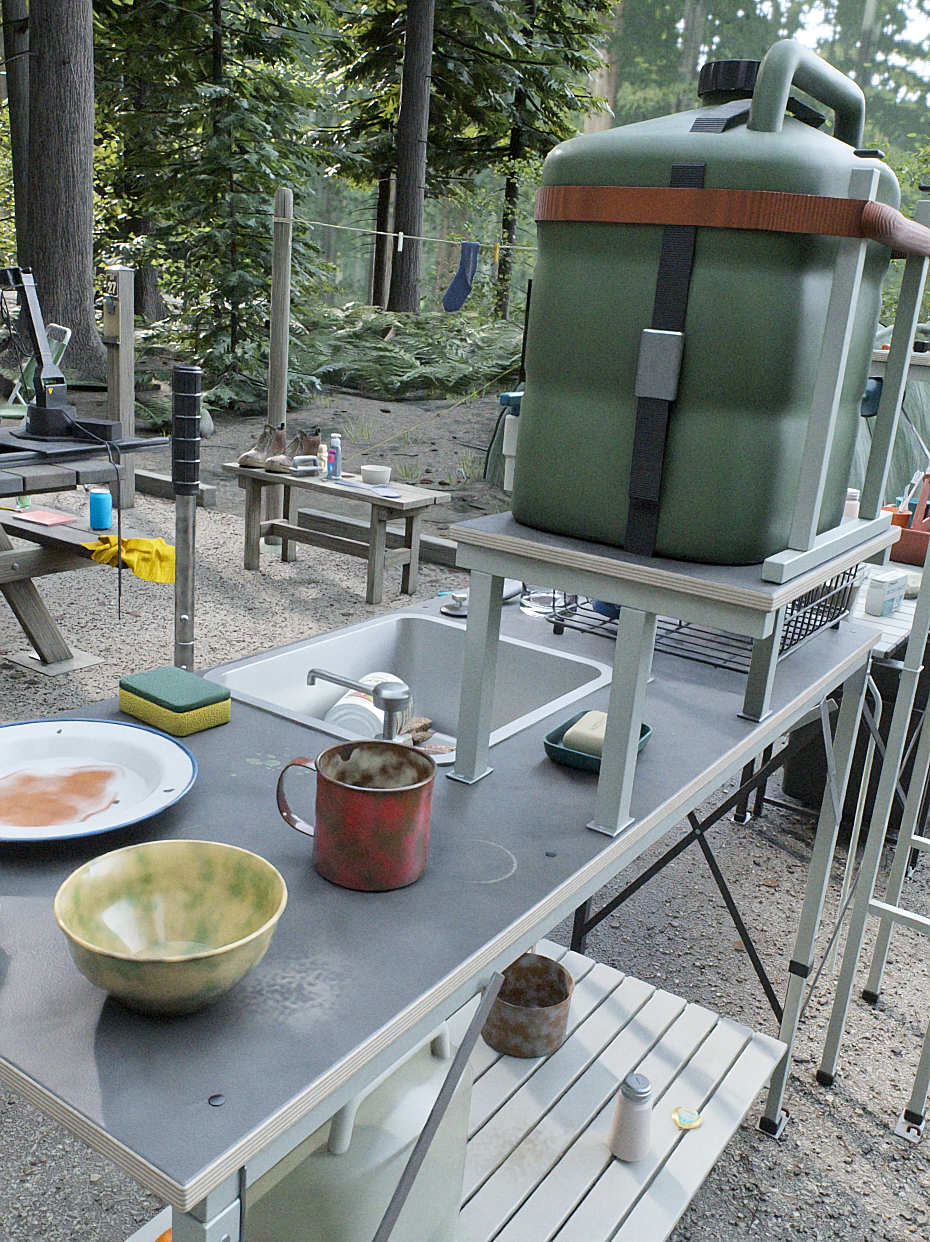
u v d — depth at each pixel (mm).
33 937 696
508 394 1047
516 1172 1429
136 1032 618
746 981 2181
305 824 827
